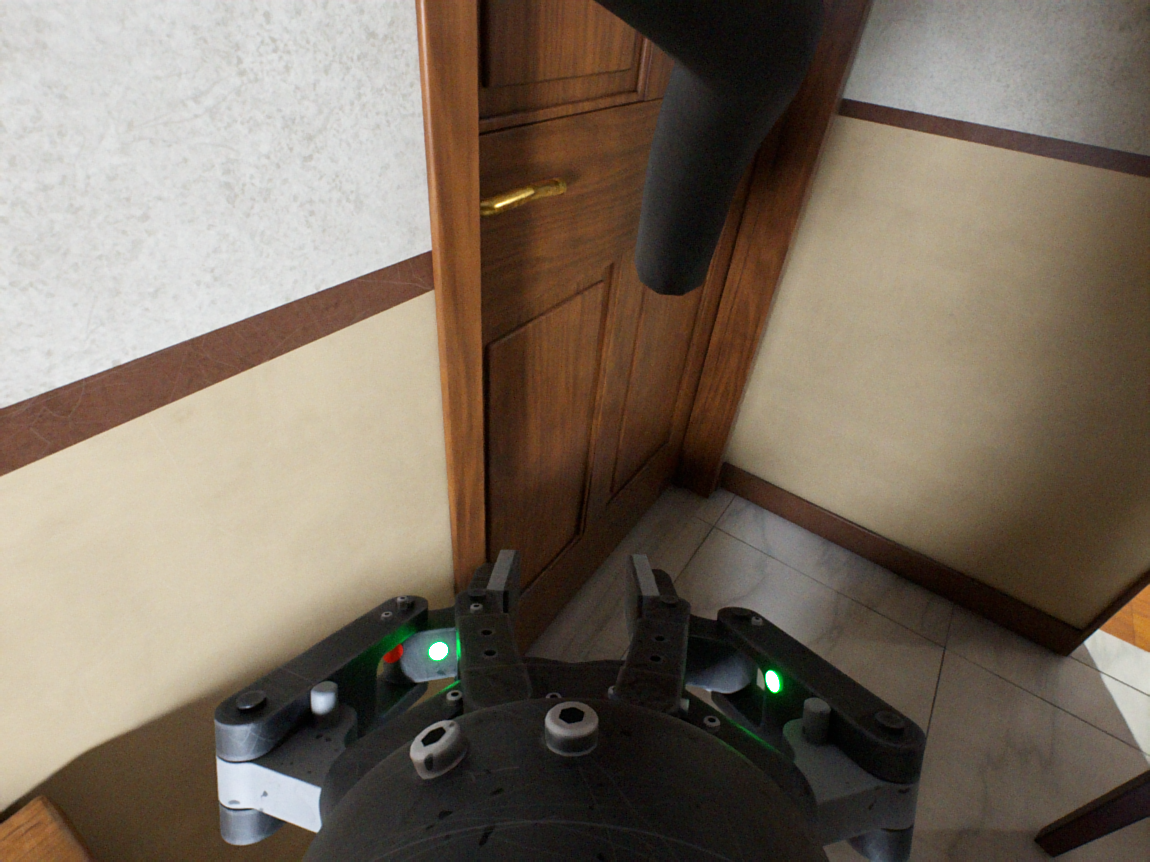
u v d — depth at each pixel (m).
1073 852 1.083
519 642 1.224
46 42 0.212
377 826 0.061
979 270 1.144
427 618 0.156
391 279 0.392
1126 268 1.021
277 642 0.448
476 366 0.501
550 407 0.903
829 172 1.211
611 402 1.091
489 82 0.535
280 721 0.111
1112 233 1.010
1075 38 0.927
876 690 1.299
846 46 1.028
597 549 1.406
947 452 1.345
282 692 0.116
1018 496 1.303
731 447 1.686
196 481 0.335
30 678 0.304
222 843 0.496
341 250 0.350
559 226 0.715
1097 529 1.244
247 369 0.332
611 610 1.395
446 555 0.606
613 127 0.722
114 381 0.278
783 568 1.545
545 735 0.067
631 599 0.185
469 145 0.391
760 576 1.518
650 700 0.105
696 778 0.065
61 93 0.221
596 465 1.164
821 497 1.594
